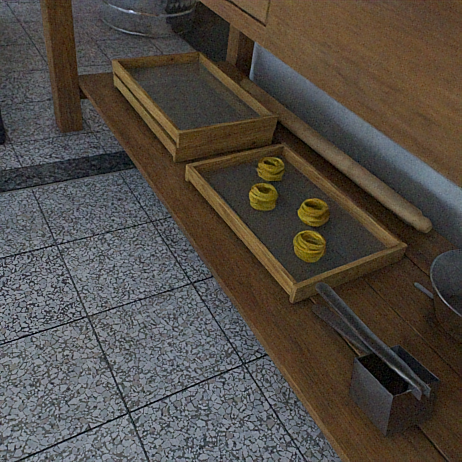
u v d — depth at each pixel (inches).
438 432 31.69
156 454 35.25
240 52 70.79
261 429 37.52
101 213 54.07
